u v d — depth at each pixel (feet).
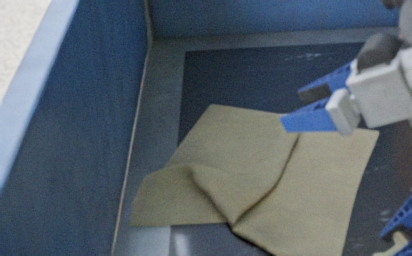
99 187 2.893
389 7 2.027
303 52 4.569
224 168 3.572
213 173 3.368
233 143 3.752
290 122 2.256
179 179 3.468
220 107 4.064
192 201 3.369
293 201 3.315
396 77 2.026
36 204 1.996
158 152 3.750
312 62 4.448
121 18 3.670
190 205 3.345
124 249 3.136
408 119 3.832
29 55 2.322
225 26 4.855
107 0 3.287
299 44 4.684
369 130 3.763
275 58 4.526
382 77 2.045
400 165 3.492
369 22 4.819
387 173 3.446
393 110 2.082
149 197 3.404
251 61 4.513
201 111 4.050
